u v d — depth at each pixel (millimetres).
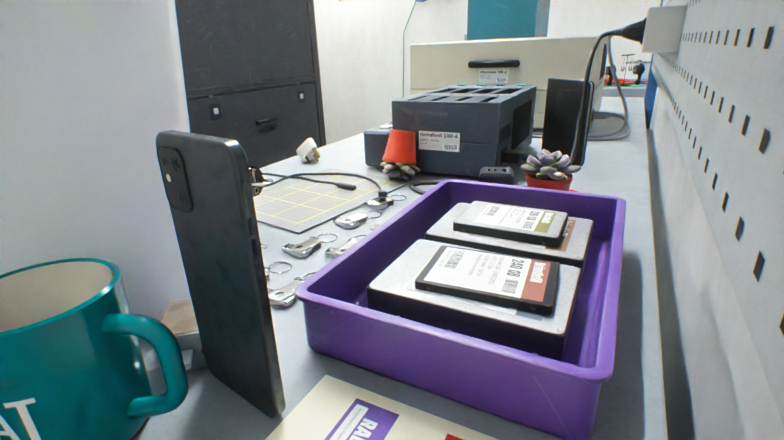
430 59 1087
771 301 142
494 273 338
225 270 235
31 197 264
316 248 480
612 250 338
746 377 260
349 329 287
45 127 257
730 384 286
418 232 470
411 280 347
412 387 280
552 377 226
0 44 234
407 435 244
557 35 2717
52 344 203
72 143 269
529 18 1403
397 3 3130
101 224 295
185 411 268
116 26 275
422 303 320
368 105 3524
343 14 3359
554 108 773
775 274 142
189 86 1791
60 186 271
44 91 252
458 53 1049
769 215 156
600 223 463
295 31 2295
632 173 699
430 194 486
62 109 261
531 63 980
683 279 506
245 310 235
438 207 514
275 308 372
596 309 344
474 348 238
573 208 472
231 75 1970
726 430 279
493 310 304
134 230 314
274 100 2231
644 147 860
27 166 258
